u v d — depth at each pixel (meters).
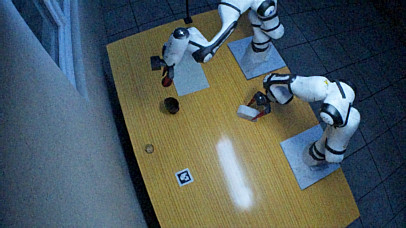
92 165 0.971
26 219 0.392
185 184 1.456
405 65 2.724
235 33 1.888
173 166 1.498
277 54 1.793
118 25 2.887
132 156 2.007
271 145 1.546
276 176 1.469
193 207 1.403
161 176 1.474
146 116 1.623
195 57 1.122
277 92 1.274
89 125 1.125
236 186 1.450
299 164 1.478
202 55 1.104
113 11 2.990
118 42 1.862
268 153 1.527
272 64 1.758
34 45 0.700
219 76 1.736
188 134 1.576
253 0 1.095
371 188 2.102
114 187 1.166
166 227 1.354
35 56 0.694
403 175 2.129
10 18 0.539
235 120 1.612
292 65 2.654
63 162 0.700
